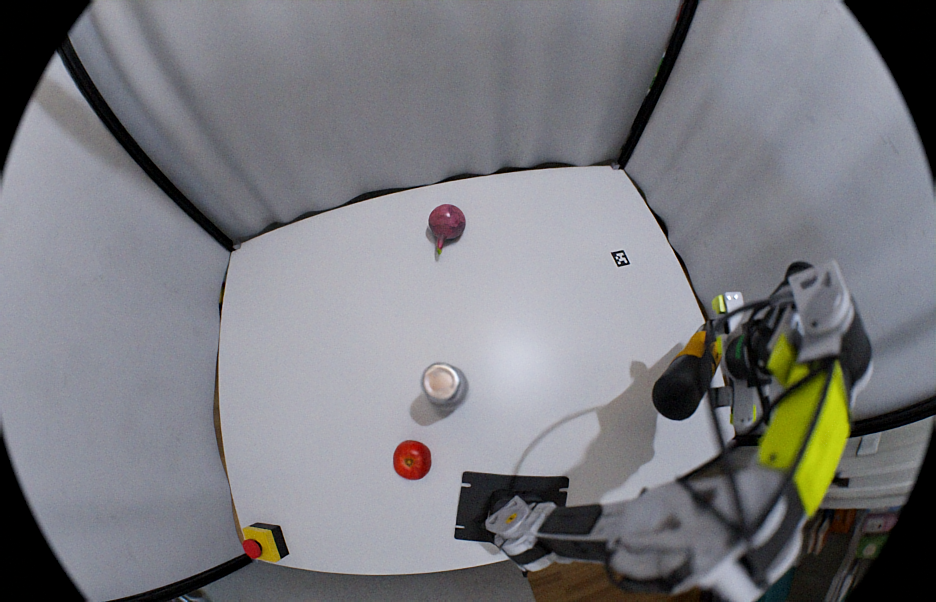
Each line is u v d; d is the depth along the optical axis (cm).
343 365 47.2
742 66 18.6
